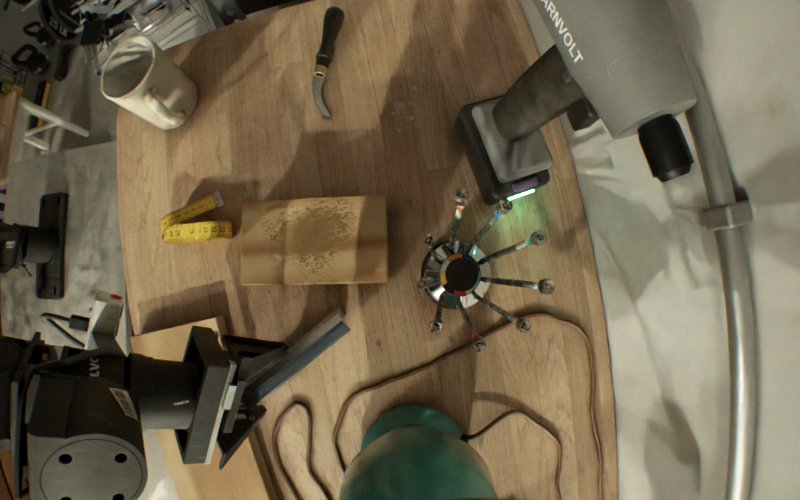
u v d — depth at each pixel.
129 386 0.186
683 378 0.239
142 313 0.358
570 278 0.359
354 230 0.323
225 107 0.367
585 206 0.365
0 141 0.826
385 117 0.366
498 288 0.359
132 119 0.367
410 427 0.284
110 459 0.123
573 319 0.358
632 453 0.322
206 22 1.192
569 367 0.356
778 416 0.142
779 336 0.144
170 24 1.268
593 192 0.342
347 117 0.366
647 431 0.294
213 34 0.371
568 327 0.357
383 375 0.355
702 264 0.207
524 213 0.362
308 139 0.365
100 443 0.120
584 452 0.351
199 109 0.367
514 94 0.241
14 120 0.846
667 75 0.114
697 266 0.213
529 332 0.357
